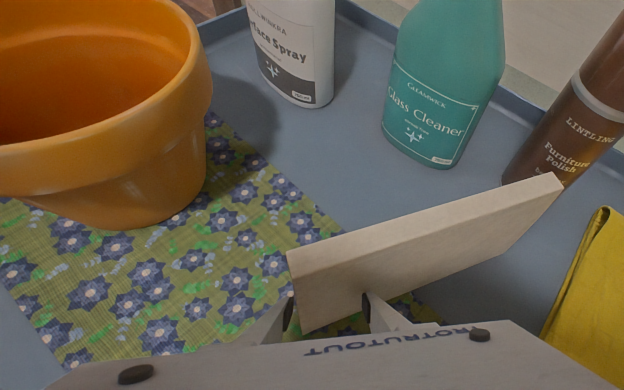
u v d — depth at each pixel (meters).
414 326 0.120
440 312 0.268
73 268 0.230
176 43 0.234
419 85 0.280
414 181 0.336
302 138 0.336
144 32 0.237
